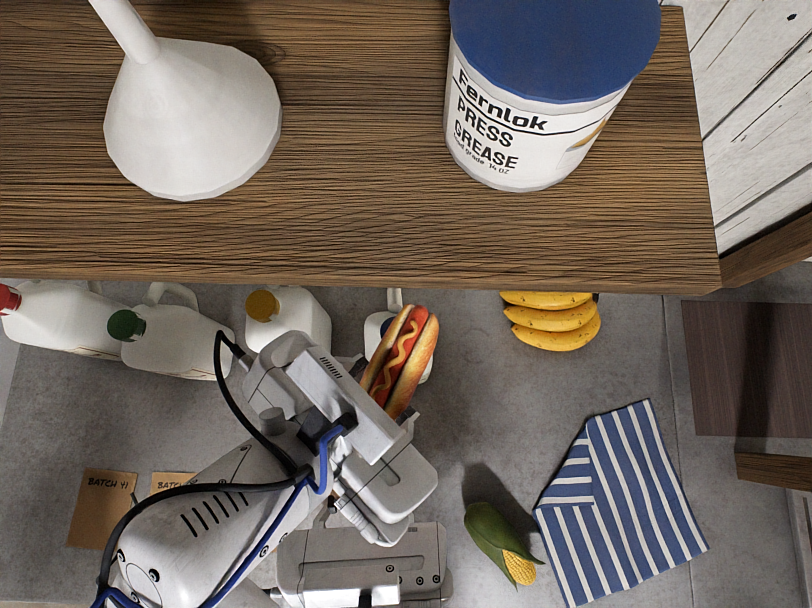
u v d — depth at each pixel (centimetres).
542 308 79.1
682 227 30.5
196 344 68.1
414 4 34.9
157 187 30.1
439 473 77.6
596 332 81.0
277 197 31.1
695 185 31.2
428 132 32.2
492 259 30.0
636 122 32.4
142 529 27.3
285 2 34.9
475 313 84.1
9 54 33.9
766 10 35.2
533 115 23.1
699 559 74.3
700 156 31.8
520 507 76.3
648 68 33.5
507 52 21.9
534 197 31.0
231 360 81.3
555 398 80.5
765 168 56.9
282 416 35.8
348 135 32.2
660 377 81.3
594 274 29.7
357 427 32.1
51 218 30.7
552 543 74.8
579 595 73.0
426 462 43.4
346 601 44.1
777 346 82.5
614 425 79.2
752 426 79.2
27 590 73.4
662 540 74.9
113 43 34.1
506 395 80.6
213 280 31.1
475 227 30.5
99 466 77.9
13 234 30.5
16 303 60.1
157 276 30.5
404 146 32.0
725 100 45.0
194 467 77.9
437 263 29.9
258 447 34.2
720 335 83.0
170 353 63.5
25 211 30.9
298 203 31.0
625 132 32.2
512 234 30.4
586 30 22.2
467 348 82.6
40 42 34.1
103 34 34.3
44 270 30.0
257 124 30.4
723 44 38.4
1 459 78.2
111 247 30.2
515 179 29.2
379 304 84.5
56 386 81.1
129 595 30.5
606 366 81.8
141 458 78.2
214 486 29.7
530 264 29.9
